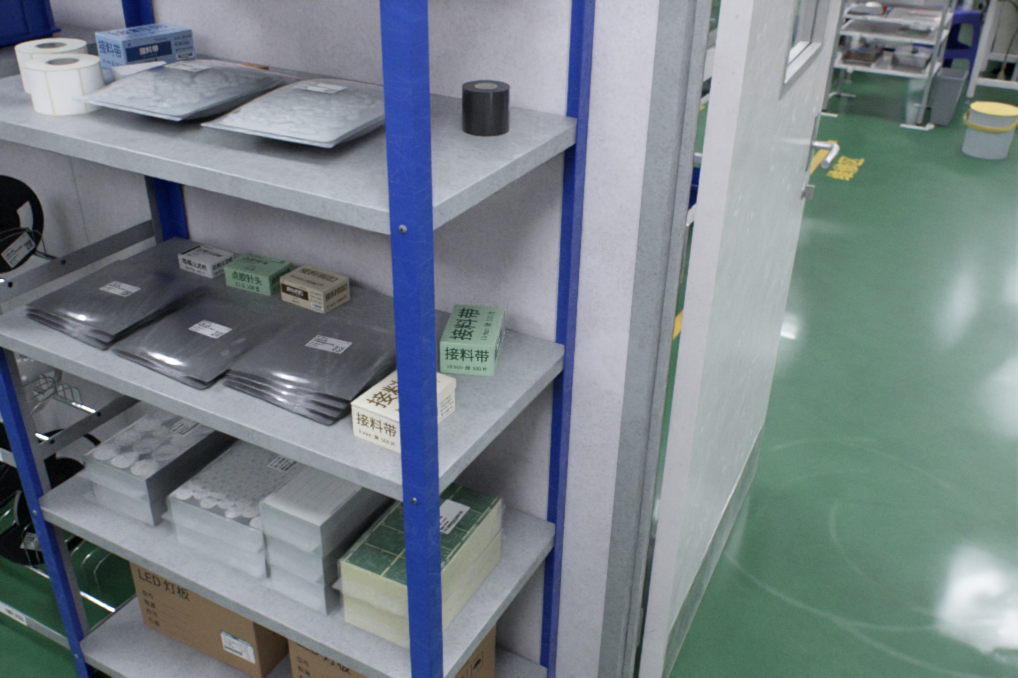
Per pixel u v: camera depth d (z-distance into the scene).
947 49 7.080
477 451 1.339
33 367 1.897
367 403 1.304
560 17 1.337
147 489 1.681
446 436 1.334
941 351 3.392
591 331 1.542
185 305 1.651
